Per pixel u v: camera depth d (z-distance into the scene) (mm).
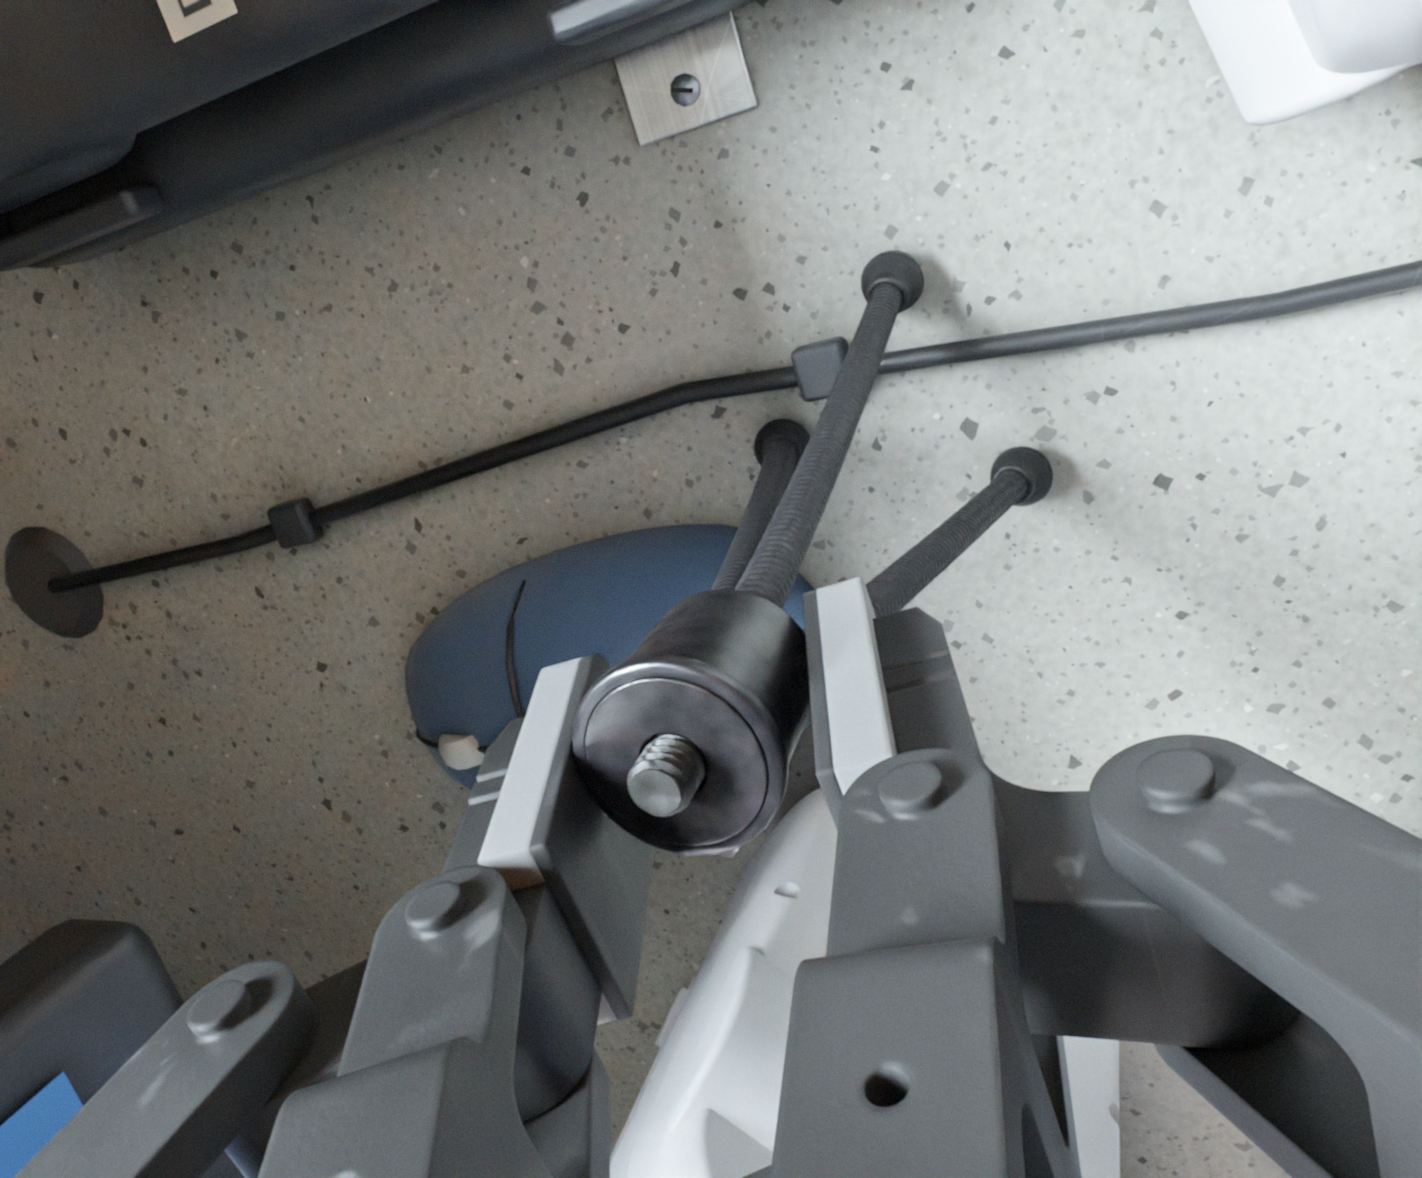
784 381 231
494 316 253
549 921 103
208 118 224
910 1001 66
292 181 245
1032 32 199
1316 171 193
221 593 310
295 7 182
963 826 84
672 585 236
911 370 223
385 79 209
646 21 194
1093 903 80
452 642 263
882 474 238
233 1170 184
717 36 214
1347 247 196
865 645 114
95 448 305
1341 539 213
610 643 235
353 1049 86
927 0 202
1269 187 196
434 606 288
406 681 282
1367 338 200
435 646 269
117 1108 90
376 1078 75
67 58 198
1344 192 193
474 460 262
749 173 224
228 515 299
